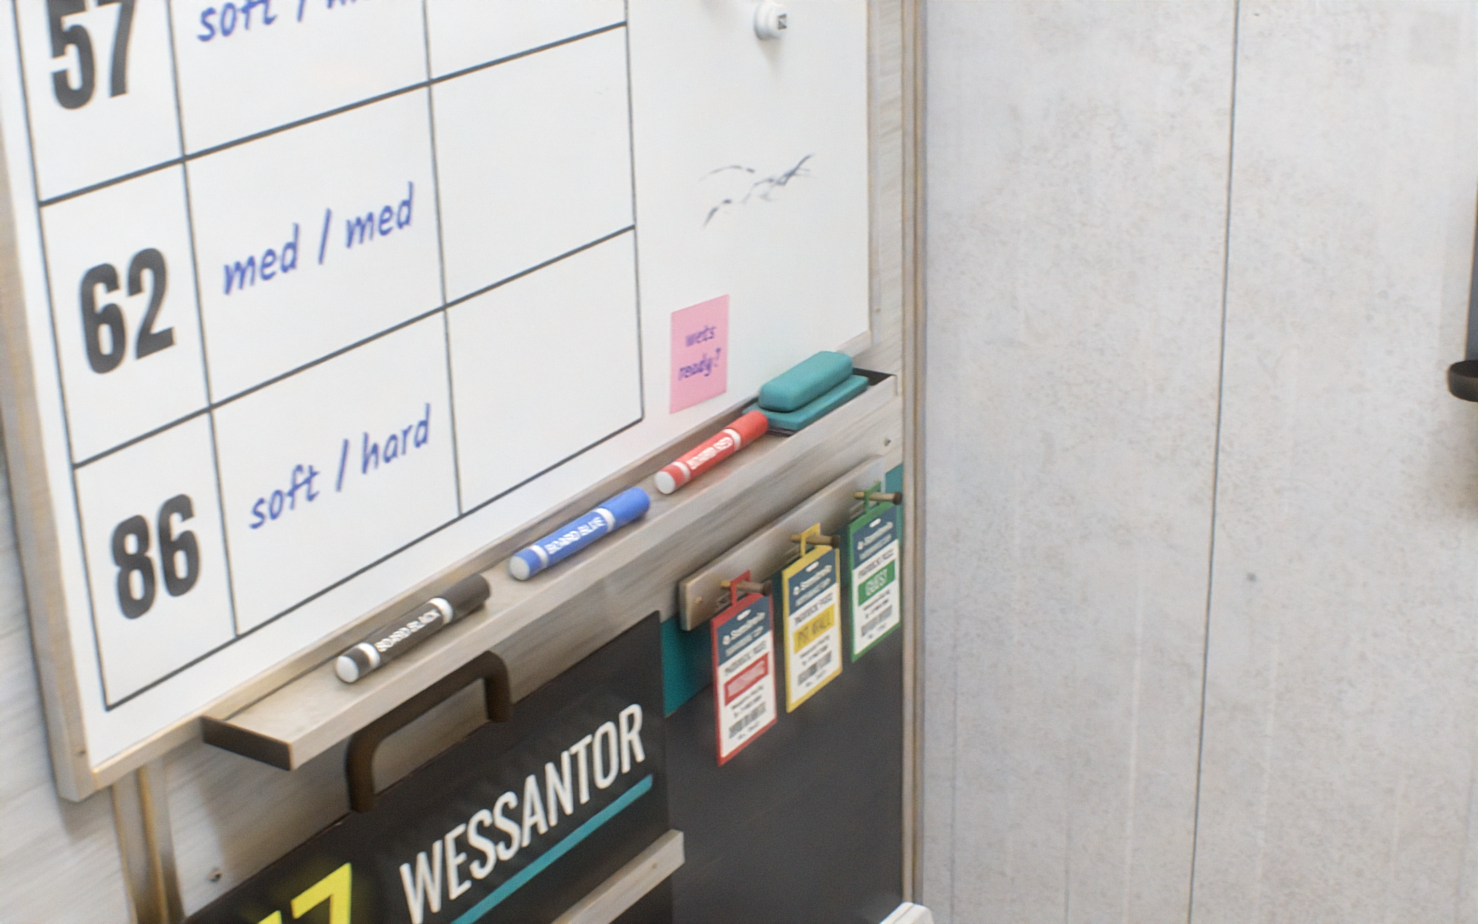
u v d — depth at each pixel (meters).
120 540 1.247
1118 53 1.881
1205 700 2.034
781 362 1.823
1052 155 1.945
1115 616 2.056
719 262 1.719
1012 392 2.040
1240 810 2.050
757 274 1.769
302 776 1.443
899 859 2.221
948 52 1.966
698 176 1.674
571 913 1.657
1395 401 1.848
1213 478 1.962
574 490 1.611
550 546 1.526
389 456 1.432
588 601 1.685
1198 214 1.891
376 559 1.439
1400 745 1.944
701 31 1.644
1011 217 1.984
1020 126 1.951
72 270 1.184
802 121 1.786
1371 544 1.900
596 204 1.573
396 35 1.367
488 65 1.446
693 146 1.662
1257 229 1.865
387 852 1.468
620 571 1.714
